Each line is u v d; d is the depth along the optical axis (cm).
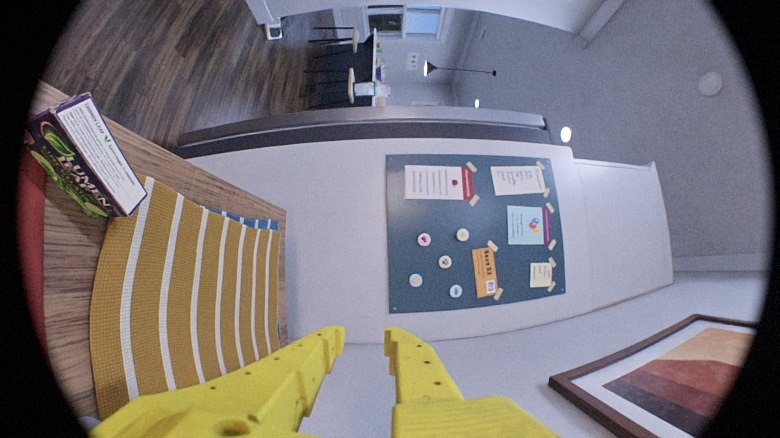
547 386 32.0
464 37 440.1
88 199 9.1
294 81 237.0
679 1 59.3
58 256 7.8
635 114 119.1
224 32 107.2
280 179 74.5
